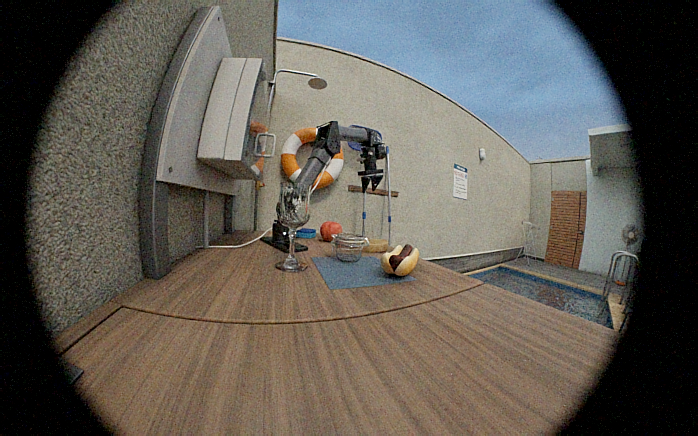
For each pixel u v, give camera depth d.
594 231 1.757
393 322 0.178
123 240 0.145
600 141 0.972
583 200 2.065
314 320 0.180
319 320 0.182
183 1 0.106
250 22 0.396
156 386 0.055
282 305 0.201
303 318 0.179
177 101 0.175
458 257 2.579
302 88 1.615
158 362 0.074
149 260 0.182
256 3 0.361
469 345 0.124
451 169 2.320
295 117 1.633
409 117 2.028
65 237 0.058
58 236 0.050
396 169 2.022
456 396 0.074
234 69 0.270
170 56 0.152
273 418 0.064
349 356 0.127
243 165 0.342
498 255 3.117
